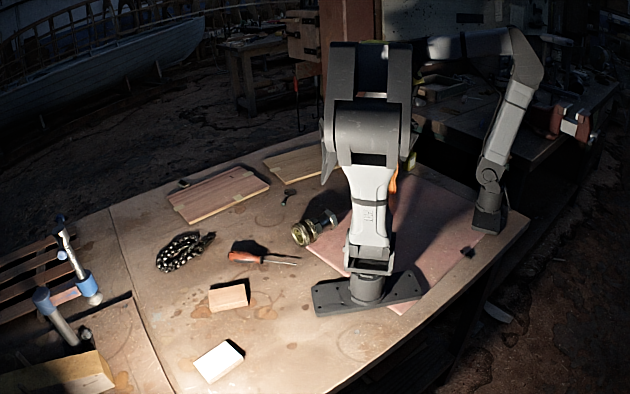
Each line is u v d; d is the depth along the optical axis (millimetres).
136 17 5790
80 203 2550
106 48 5031
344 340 567
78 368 431
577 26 2604
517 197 1046
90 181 2866
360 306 614
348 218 854
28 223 2337
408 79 351
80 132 4058
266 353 552
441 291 638
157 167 2977
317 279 693
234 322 610
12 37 4906
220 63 6784
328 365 527
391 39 1410
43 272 683
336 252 755
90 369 437
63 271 689
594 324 1279
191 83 5476
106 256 772
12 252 744
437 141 1954
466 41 649
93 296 496
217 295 647
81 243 816
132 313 602
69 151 3574
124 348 531
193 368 525
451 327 1449
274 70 5728
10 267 726
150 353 527
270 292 670
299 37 1781
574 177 2052
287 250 771
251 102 3680
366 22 1288
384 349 544
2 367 446
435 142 1945
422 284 658
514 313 1456
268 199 945
